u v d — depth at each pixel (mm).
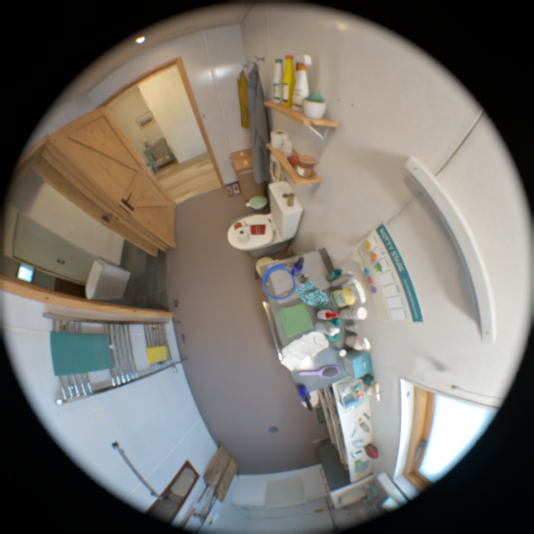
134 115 1163
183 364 1322
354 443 394
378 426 379
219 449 845
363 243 476
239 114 1069
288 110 359
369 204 379
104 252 1442
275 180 1145
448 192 112
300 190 883
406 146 155
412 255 269
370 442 378
